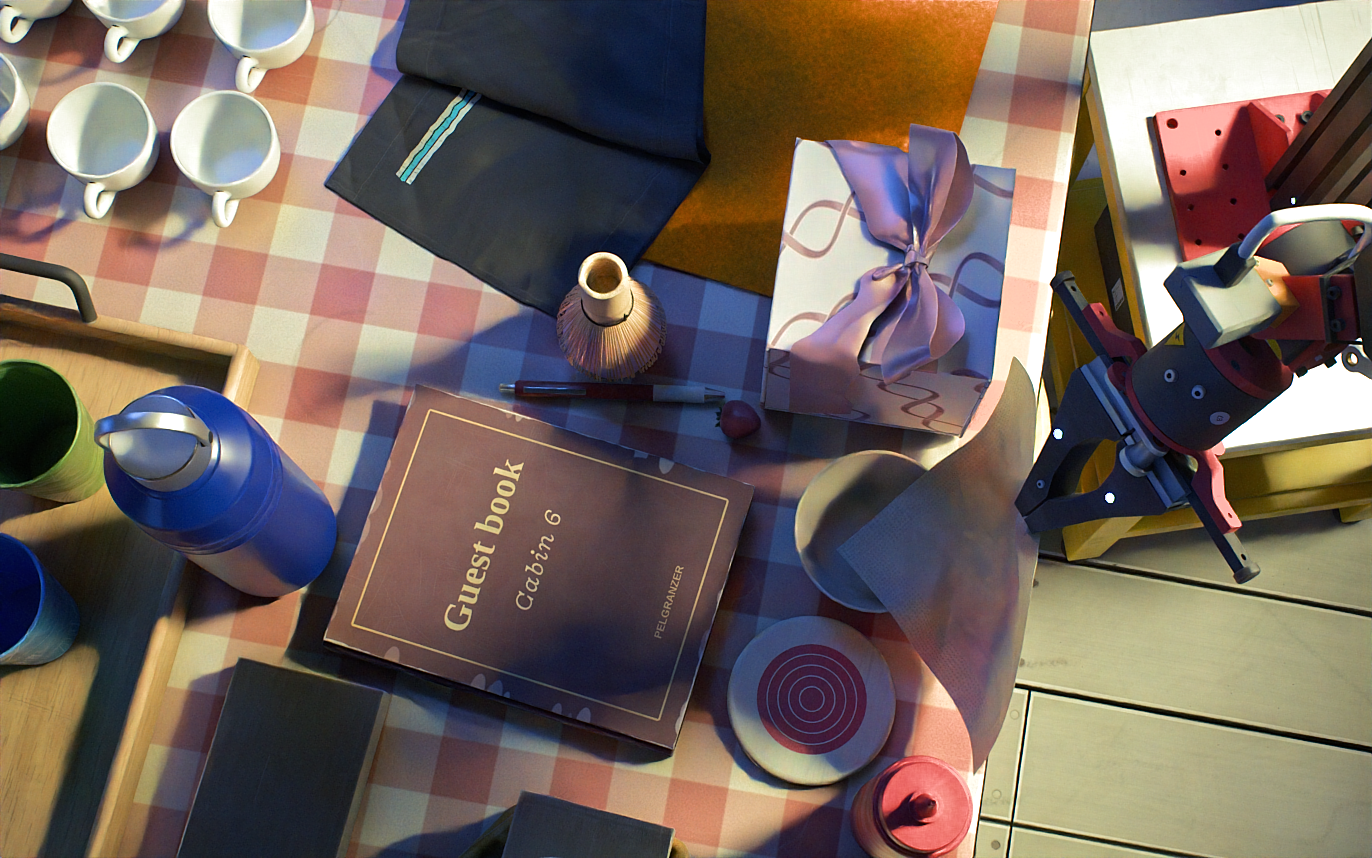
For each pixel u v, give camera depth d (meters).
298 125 1.223
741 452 1.169
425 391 1.155
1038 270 1.199
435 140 1.214
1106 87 1.533
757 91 1.226
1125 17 2.066
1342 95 1.322
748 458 1.168
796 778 1.109
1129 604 1.902
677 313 1.191
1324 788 1.856
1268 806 1.851
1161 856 1.839
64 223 1.206
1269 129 1.474
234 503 0.930
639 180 1.208
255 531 0.978
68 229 1.205
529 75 1.210
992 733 1.063
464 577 1.126
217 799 1.090
